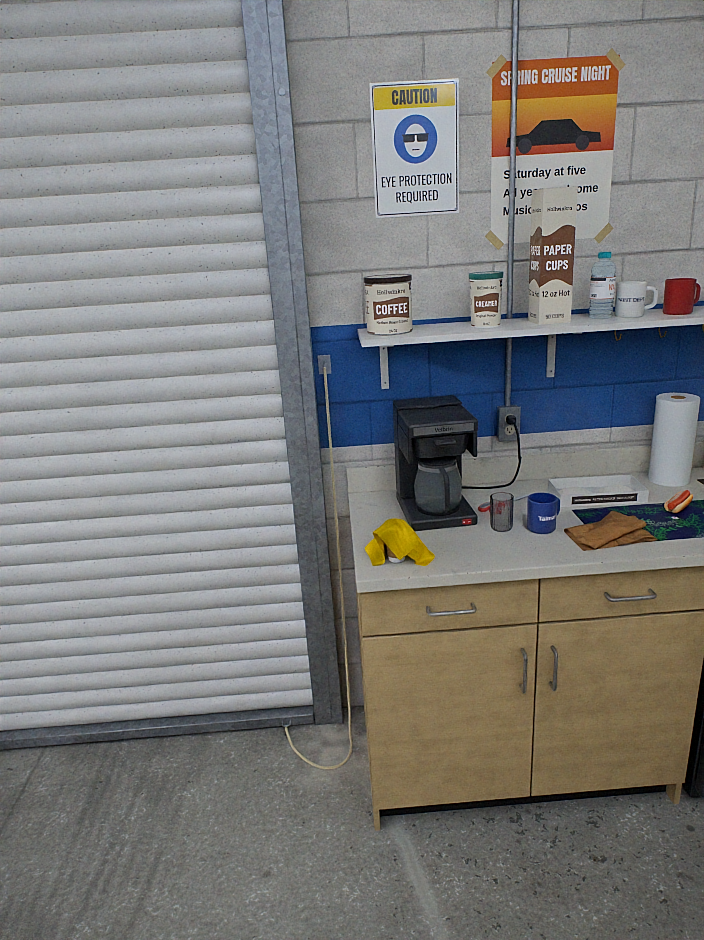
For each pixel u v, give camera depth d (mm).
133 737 2435
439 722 1867
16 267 1882
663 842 1927
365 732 2421
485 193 1931
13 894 1894
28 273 1890
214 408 2056
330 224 1939
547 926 1718
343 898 1824
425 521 1898
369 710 1839
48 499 2142
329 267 1981
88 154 1792
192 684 2421
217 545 2222
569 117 1871
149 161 1816
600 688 1854
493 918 1747
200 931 1760
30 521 2160
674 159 1925
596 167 1920
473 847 1949
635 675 1845
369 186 1908
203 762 2329
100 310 1938
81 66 1728
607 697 1867
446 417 1843
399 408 1943
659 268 2032
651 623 1786
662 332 2103
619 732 1914
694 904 1750
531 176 1920
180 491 2160
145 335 1969
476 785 1956
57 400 2021
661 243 2007
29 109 1749
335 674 2396
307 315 1944
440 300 2032
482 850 1938
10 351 1962
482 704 1852
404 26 1774
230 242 1902
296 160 1874
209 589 2291
